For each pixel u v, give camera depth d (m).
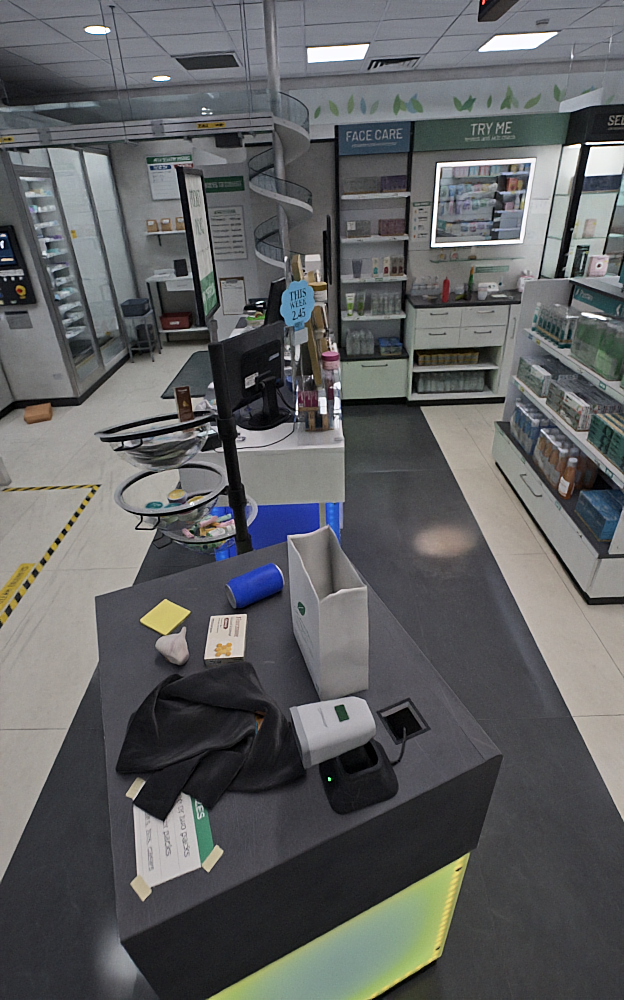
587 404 2.438
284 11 3.548
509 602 2.441
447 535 2.928
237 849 0.684
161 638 0.952
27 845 1.610
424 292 4.489
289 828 0.704
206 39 4.075
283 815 0.720
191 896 0.640
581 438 2.433
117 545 3.001
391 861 0.821
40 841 1.618
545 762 1.761
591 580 2.312
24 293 4.469
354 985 1.104
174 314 6.919
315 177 4.046
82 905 1.464
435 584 2.577
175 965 0.694
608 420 2.268
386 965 1.127
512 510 3.113
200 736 0.816
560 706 1.946
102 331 7.089
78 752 1.878
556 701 1.965
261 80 5.630
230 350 1.708
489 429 4.133
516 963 1.310
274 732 0.798
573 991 1.258
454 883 1.029
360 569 2.708
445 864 0.936
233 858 0.675
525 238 4.247
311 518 2.216
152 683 0.928
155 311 6.999
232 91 5.683
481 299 4.131
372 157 3.945
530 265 4.361
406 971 1.223
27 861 1.570
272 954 0.815
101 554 2.932
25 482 3.743
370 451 3.893
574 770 1.732
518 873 1.481
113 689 0.921
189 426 1.263
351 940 0.948
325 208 4.165
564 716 1.909
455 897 1.081
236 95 5.703
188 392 1.377
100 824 1.655
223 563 1.221
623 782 1.689
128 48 4.184
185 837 0.700
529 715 1.920
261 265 4.404
